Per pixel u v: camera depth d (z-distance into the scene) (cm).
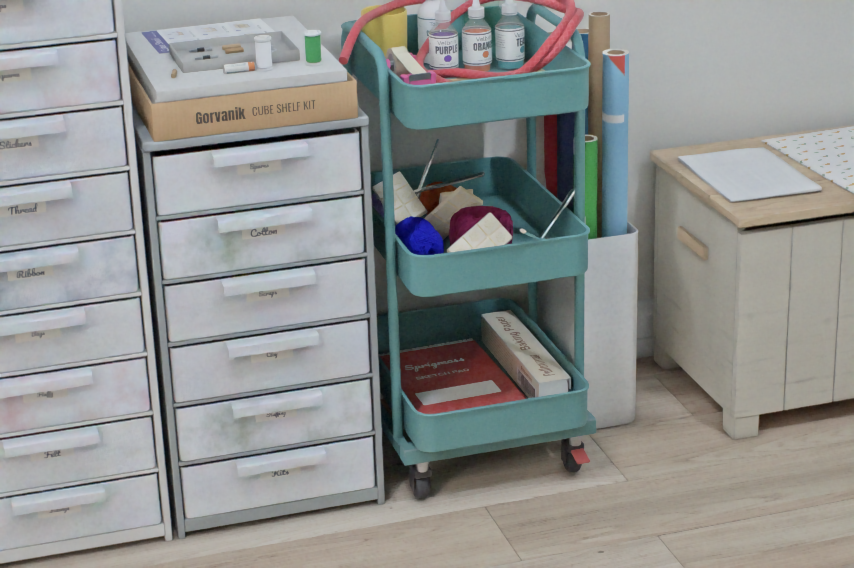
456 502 321.8
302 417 311.0
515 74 293.8
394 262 309.1
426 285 302.7
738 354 332.9
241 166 291.7
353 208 300.0
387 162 302.1
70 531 306.0
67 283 290.3
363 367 310.9
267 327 303.2
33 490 301.4
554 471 331.0
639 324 370.9
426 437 313.5
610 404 344.1
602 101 326.6
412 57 307.4
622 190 331.0
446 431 313.6
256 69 292.6
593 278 333.3
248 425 308.6
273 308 302.2
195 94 286.0
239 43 306.3
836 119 368.9
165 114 284.5
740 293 328.3
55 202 285.0
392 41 320.4
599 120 333.9
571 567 300.9
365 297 306.6
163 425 310.5
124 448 303.4
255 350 301.3
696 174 342.2
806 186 332.2
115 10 277.1
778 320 332.8
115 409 300.5
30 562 307.1
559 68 312.0
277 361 305.9
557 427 319.8
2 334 287.6
